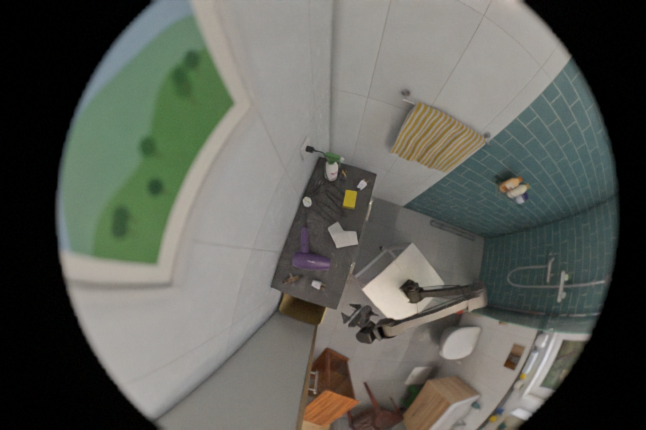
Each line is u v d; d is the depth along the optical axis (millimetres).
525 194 683
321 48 408
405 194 1540
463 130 568
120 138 56
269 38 198
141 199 109
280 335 765
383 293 951
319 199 931
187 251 201
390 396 1207
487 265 1578
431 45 342
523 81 227
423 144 760
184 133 148
